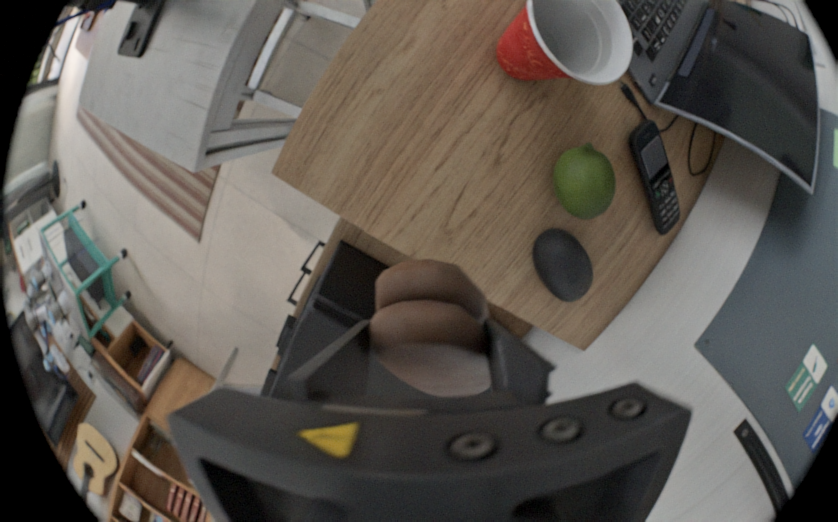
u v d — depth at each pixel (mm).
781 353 93
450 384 159
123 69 118
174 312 1111
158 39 123
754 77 107
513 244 289
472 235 281
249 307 1139
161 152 177
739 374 139
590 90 230
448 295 114
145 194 830
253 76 657
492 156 251
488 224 278
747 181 210
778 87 78
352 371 92
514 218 278
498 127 241
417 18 193
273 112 833
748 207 203
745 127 126
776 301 124
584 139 251
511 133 244
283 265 1073
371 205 258
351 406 52
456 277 115
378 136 234
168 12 112
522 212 276
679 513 96
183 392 1020
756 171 194
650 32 188
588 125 245
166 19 116
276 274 1086
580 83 227
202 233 967
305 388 52
